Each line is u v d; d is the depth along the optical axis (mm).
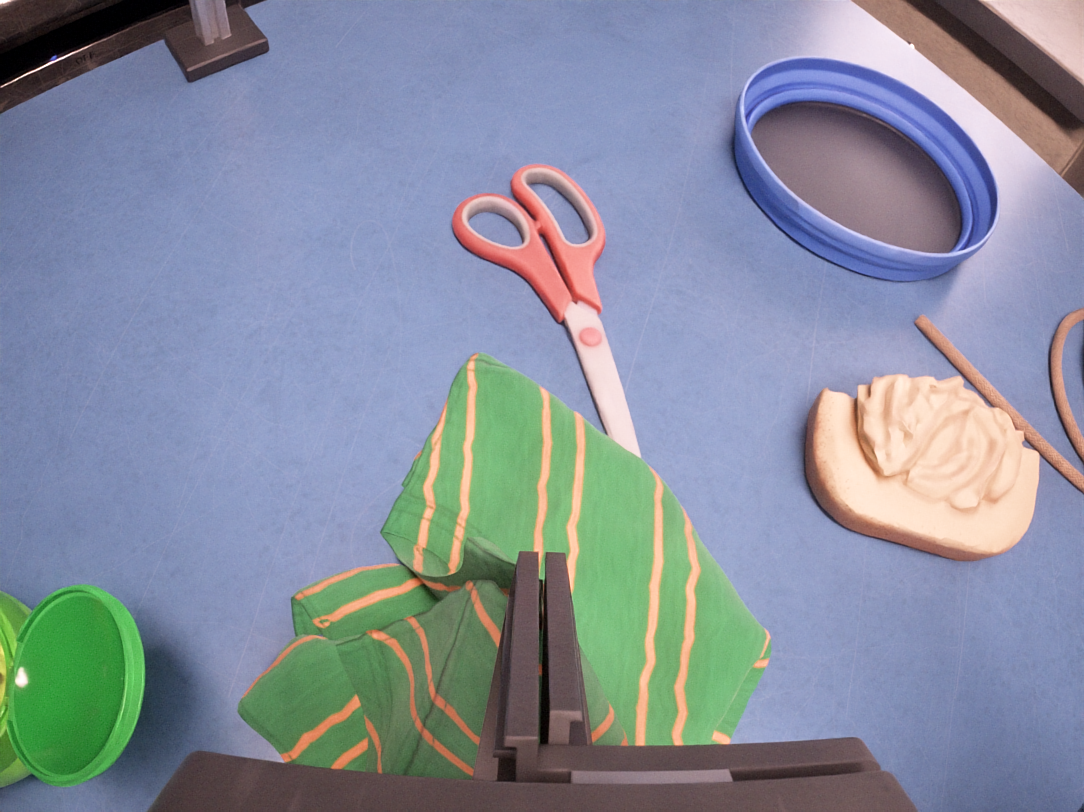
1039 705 312
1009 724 307
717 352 395
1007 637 329
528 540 324
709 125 486
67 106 453
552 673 122
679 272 419
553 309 389
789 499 357
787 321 410
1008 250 463
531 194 422
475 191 436
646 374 384
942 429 329
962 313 428
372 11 520
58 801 257
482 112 471
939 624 331
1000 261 456
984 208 452
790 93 497
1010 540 324
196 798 84
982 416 327
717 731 281
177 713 283
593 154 460
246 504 332
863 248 407
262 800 86
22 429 337
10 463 327
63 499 322
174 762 273
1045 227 481
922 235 452
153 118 450
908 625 330
